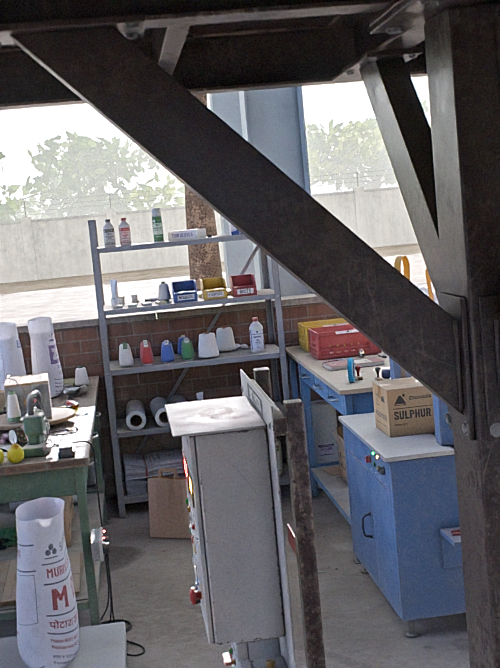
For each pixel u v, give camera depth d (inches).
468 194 68.67
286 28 110.31
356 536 214.00
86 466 201.13
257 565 98.92
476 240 69.02
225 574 98.65
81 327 287.73
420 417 192.66
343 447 254.81
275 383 294.78
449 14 67.52
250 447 97.78
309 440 273.80
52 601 170.62
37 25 65.04
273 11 69.10
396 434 192.40
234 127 400.51
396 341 70.74
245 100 301.89
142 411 275.43
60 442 203.32
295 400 95.10
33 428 191.15
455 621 188.15
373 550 198.94
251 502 98.28
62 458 188.81
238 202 68.64
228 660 115.05
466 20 67.57
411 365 71.02
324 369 247.51
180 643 189.59
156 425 276.57
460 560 180.73
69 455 188.79
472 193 68.69
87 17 70.26
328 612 197.66
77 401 249.20
